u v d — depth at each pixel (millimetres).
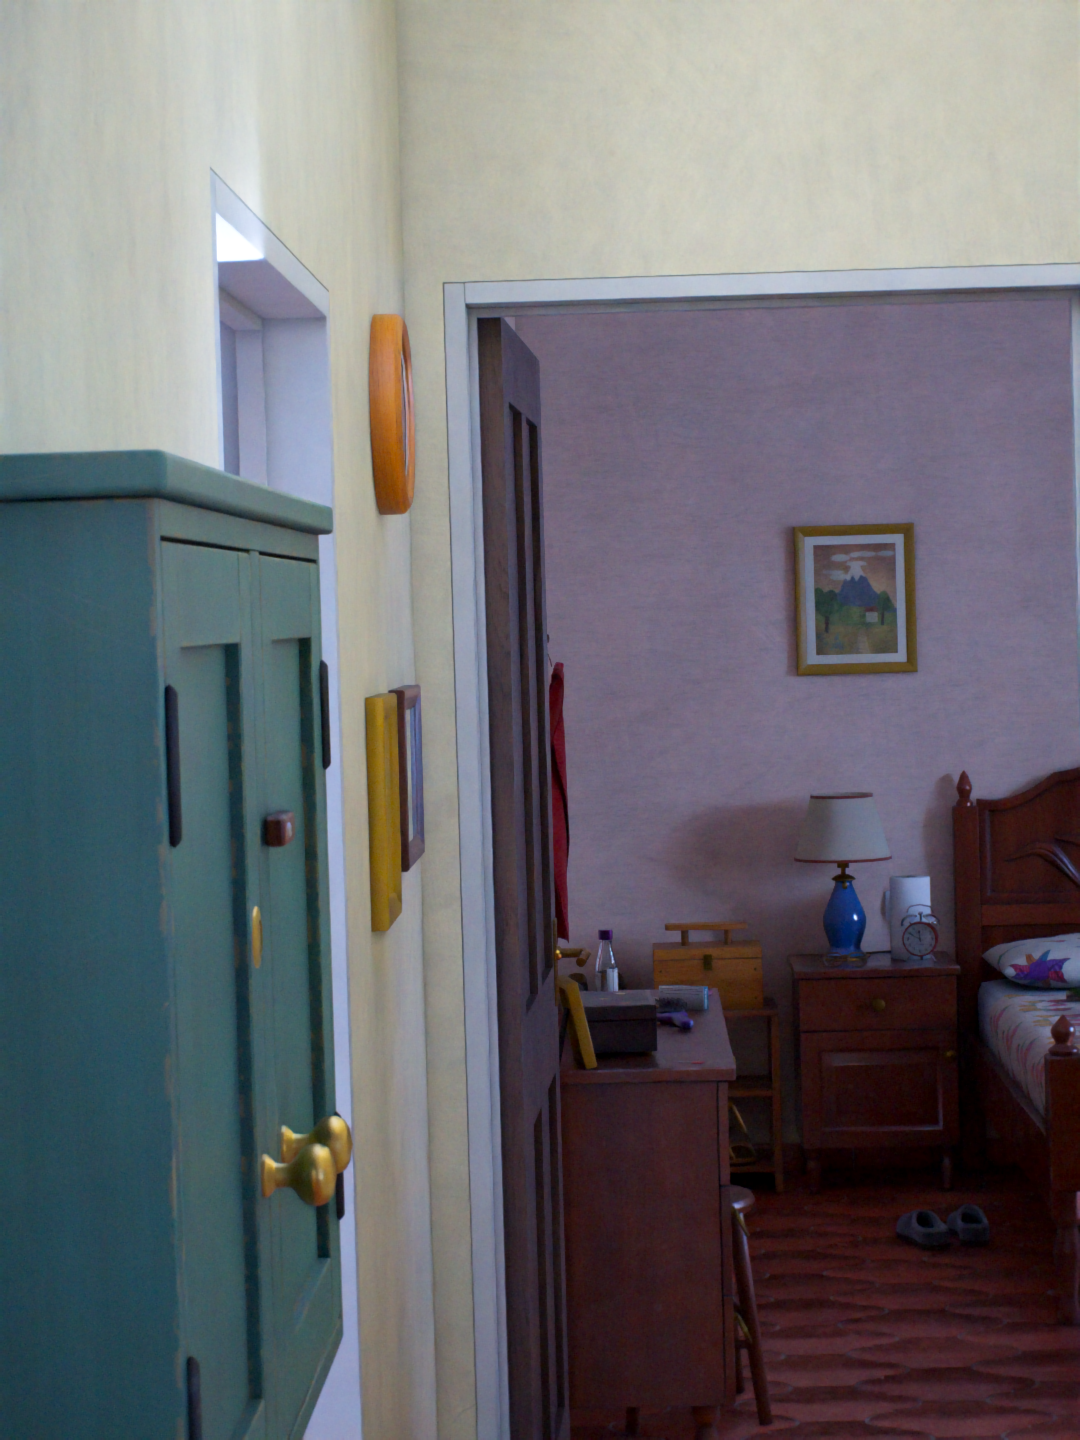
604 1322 5778
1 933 1296
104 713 1292
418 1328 4240
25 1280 1300
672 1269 5771
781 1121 8738
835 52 4489
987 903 8967
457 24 4503
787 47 4491
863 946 9029
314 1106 1916
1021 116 4484
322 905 1927
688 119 4498
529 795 5069
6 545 1291
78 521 1290
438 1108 4552
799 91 4492
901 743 9008
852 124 4491
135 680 1291
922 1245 7901
